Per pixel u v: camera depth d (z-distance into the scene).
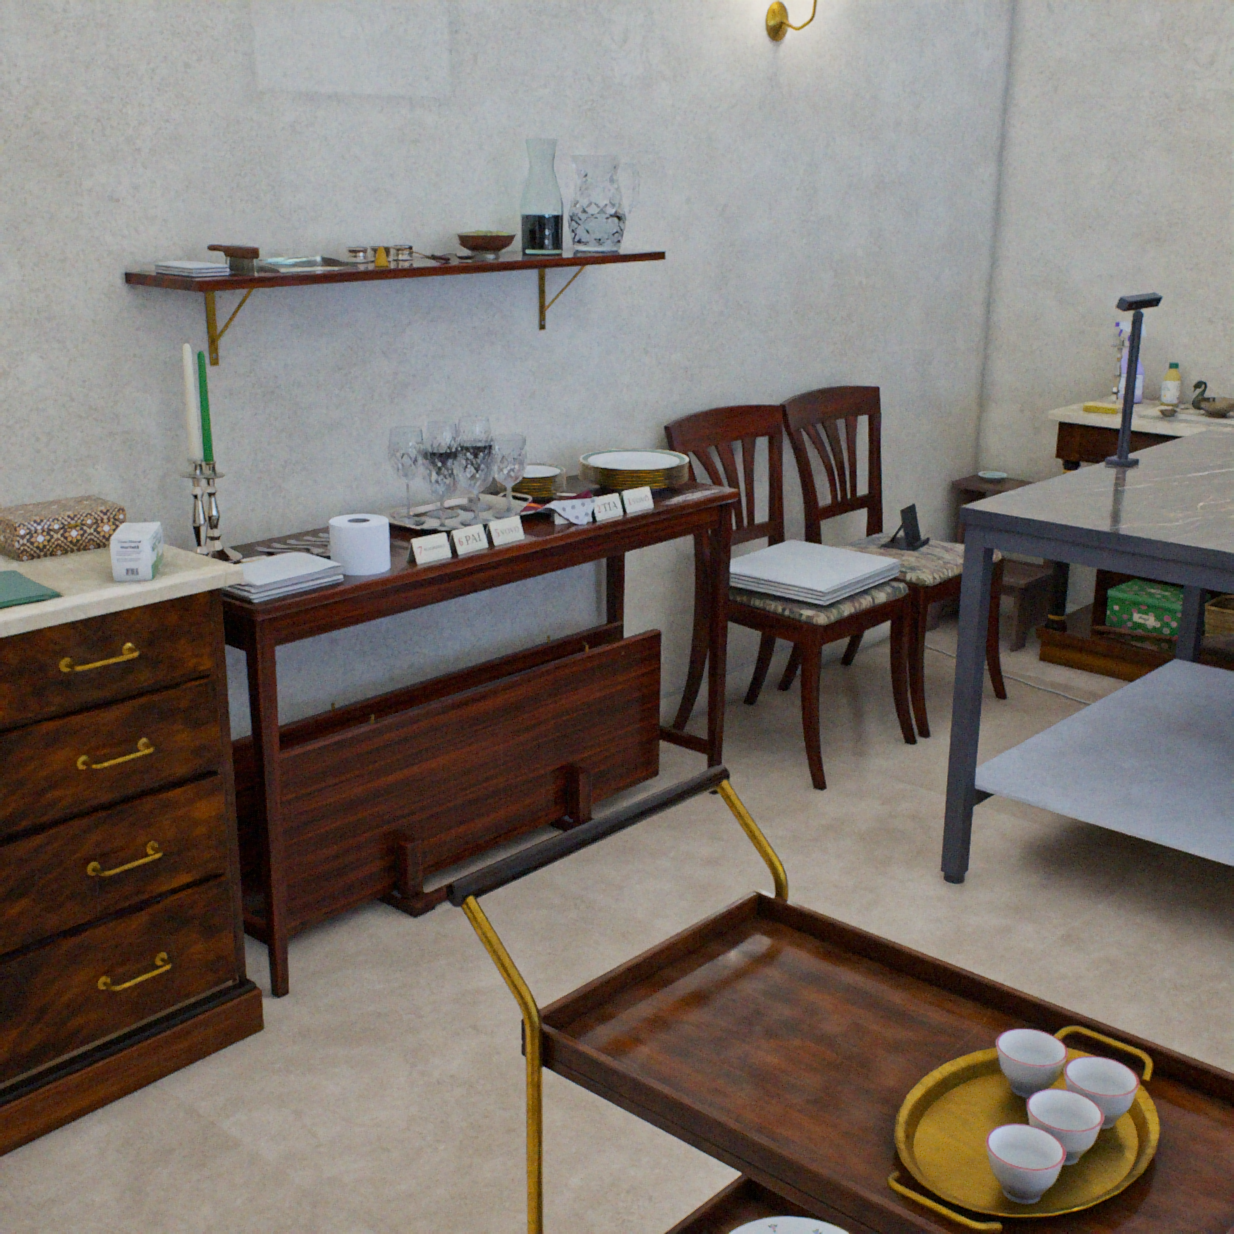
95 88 2.849
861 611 4.113
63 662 2.491
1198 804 3.414
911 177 4.891
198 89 3.001
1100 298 5.144
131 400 3.025
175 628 2.637
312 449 3.370
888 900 3.475
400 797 3.371
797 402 4.565
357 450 3.462
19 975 2.551
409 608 3.110
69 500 2.854
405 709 3.494
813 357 4.693
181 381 3.098
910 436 5.199
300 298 3.269
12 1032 2.563
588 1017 1.683
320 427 3.374
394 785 3.350
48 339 2.876
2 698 2.430
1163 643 4.926
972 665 3.399
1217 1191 1.417
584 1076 1.578
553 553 3.393
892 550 4.556
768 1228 1.891
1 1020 2.543
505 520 3.287
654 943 3.277
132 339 3.001
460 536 3.192
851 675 4.957
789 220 4.468
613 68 3.820
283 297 3.237
